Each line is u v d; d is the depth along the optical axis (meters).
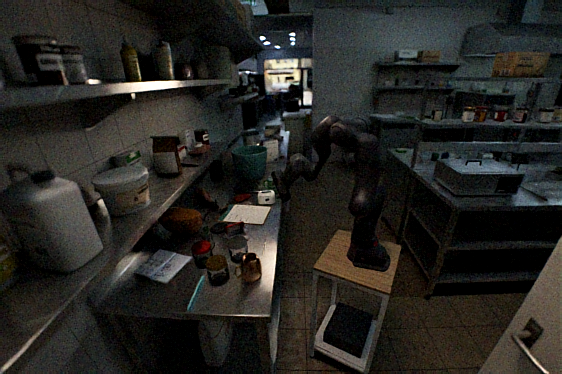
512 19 3.768
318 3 3.970
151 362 1.302
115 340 1.039
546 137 3.962
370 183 1.044
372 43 4.229
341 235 1.454
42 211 0.534
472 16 3.929
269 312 0.878
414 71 4.338
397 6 3.932
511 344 0.676
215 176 2.039
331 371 1.479
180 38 1.433
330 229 2.936
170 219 1.261
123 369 1.076
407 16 4.005
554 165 2.159
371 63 4.365
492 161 1.776
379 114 4.756
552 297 0.562
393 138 4.182
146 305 0.911
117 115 1.086
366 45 4.249
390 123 4.076
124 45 0.972
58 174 0.793
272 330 1.529
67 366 0.793
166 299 0.938
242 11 2.159
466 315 1.773
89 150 0.929
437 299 1.930
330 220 3.118
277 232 1.343
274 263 1.118
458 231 1.856
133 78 1.022
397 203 2.497
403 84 4.307
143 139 1.294
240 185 1.903
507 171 1.570
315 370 1.491
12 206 0.531
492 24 3.477
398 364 1.492
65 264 0.600
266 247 1.227
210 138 2.373
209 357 1.279
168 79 1.151
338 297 2.018
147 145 1.332
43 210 0.534
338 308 1.628
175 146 1.227
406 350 1.570
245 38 2.307
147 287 0.996
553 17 3.829
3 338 0.438
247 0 3.986
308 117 8.642
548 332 0.568
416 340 1.628
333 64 4.411
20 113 0.663
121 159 1.026
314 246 2.654
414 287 2.062
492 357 0.746
